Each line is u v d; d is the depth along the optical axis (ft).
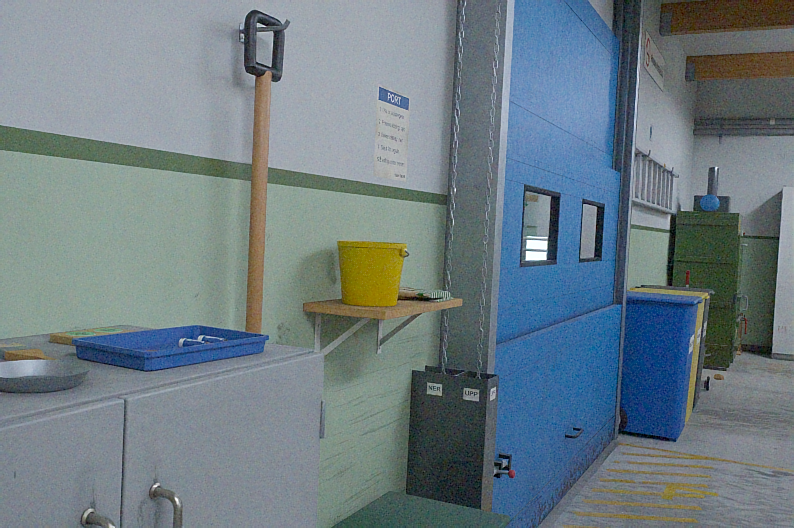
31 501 2.366
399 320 7.739
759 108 30.191
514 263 9.823
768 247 30.117
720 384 22.961
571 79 12.526
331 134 6.371
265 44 5.499
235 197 5.300
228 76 5.159
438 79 8.238
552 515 11.478
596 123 14.362
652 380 16.085
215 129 5.074
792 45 25.274
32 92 3.831
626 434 16.523
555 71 11.647
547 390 10.966
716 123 30.547
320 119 6.207
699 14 21.095
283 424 3.574
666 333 15.916
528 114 10.568
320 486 6.555
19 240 3.814
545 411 10.938
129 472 2.725
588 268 13.683
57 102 3.966
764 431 17.405
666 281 26.280
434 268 8.448
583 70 13.212
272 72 5.208
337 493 6.825
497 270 8.604
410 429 8.093
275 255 5.763
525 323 10.421
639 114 19.503
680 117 26.975
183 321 4.909
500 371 9.006
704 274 25.730
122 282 4.431
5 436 2.272
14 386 2.628
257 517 3.434
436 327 8.599
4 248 3.743
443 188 8.540
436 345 8.630
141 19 4.441
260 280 5.216
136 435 2.744
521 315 10.233
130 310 4.500
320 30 6.127
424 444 8.027
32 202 3.867
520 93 10.197
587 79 13.513
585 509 11.844
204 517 3.107
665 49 22.807
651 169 20.423
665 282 26.060
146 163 4.542
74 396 2.644
